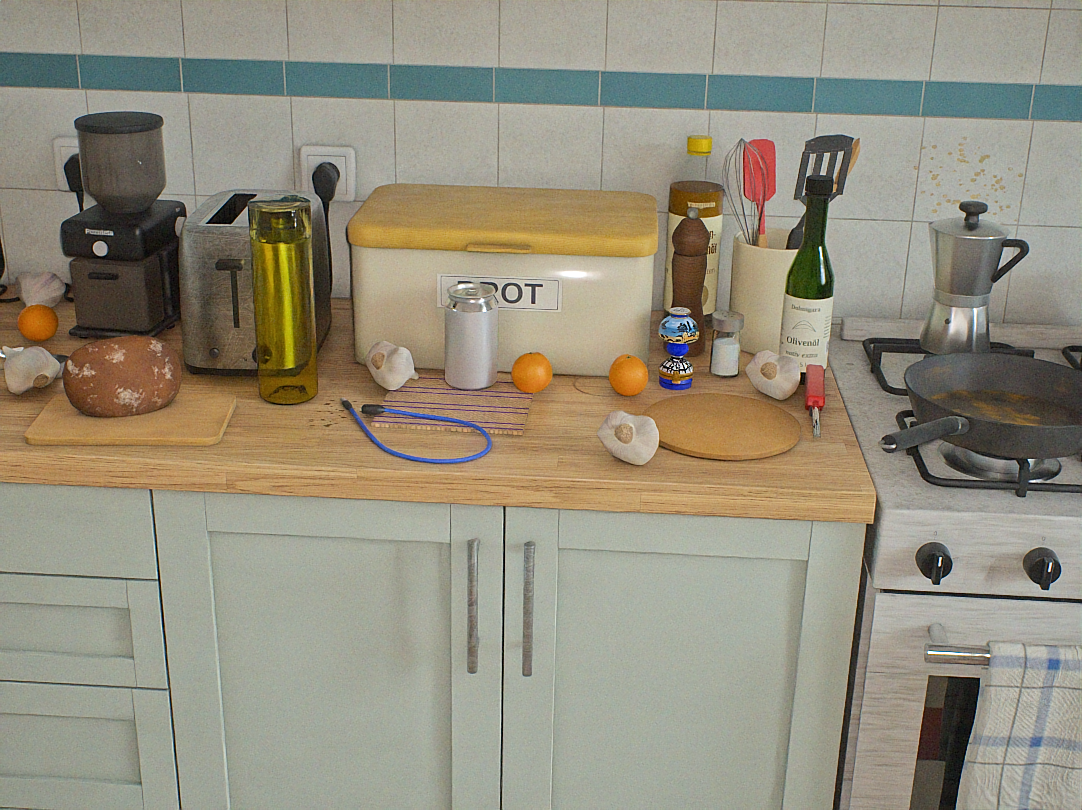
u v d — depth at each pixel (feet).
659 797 5.592
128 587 5.359
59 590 5.385
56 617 5.462
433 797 5.664
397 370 5.624
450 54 6.429
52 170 6.759
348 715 5.543
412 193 6.317
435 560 5.258
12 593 5.404
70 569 5.346
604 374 5.927
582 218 5.955
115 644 5.491
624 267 5.745
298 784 5.684
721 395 5.681
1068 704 4.954
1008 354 5.639
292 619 5.395
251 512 5.204
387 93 6.511
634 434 5.043
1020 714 4.965
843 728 5.581
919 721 5.259
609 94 6.446
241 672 5.501
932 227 6.003
